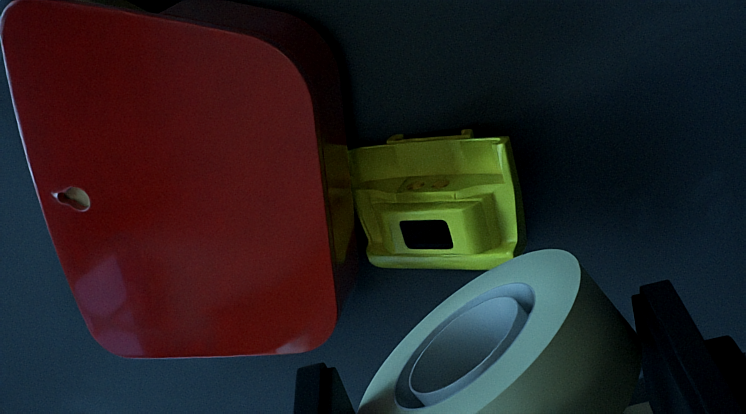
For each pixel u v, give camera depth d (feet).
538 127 1.154
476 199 1.084
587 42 1.089
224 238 1.144
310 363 1.402
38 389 1.493
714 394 0.400
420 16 1.093
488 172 1.108
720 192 1.175
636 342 0.481
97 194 1.171
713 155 1.149
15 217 1.314
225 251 1.155
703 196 1.181
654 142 1.148
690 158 1.154
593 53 1.095
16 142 1.246
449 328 0.553
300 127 1.022
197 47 1.008
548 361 0.429
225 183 1.097
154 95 1.061
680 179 1.171
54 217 1.217
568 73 1.112
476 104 1.146
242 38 0.985
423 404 0.544
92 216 1.194
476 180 1.102
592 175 1.181
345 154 1.140
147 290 1.235
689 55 1.084
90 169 1.152
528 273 0.528
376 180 1.199
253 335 1.218
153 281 1.223
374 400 0.536
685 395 0.410
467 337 0.555
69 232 1.223
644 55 1.090
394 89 1.147
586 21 1.075
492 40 1.100
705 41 1.073
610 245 1.234
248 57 0.995
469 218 1.085
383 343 1.366
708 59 1.084
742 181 1.164
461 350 0.556
